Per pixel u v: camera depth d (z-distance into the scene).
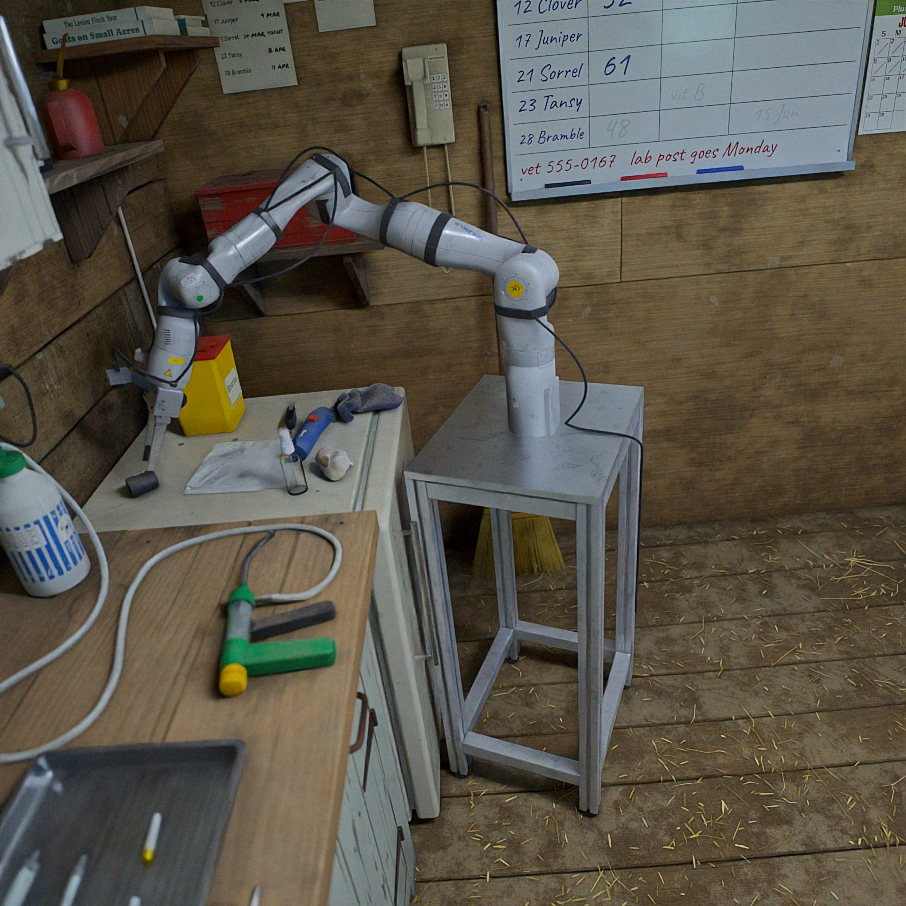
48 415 1.277
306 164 1.272
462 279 2.016
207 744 0.713
